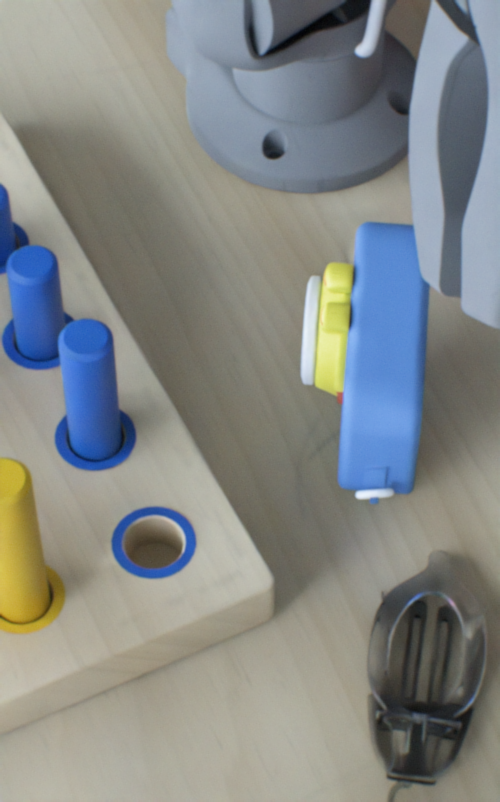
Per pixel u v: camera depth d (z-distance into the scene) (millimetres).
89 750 724
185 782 717
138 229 865
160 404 779
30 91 913
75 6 945
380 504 785
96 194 877
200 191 878
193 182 881
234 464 796
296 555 772
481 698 737
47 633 721
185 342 830
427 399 814
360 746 725
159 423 774
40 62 923
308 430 805
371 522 781
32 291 758
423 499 787
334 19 847
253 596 731
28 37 933
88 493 756
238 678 741
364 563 770
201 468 762
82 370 720
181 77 918
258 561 739
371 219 869
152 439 770
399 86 890
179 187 879
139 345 829
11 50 928
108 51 928
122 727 729
